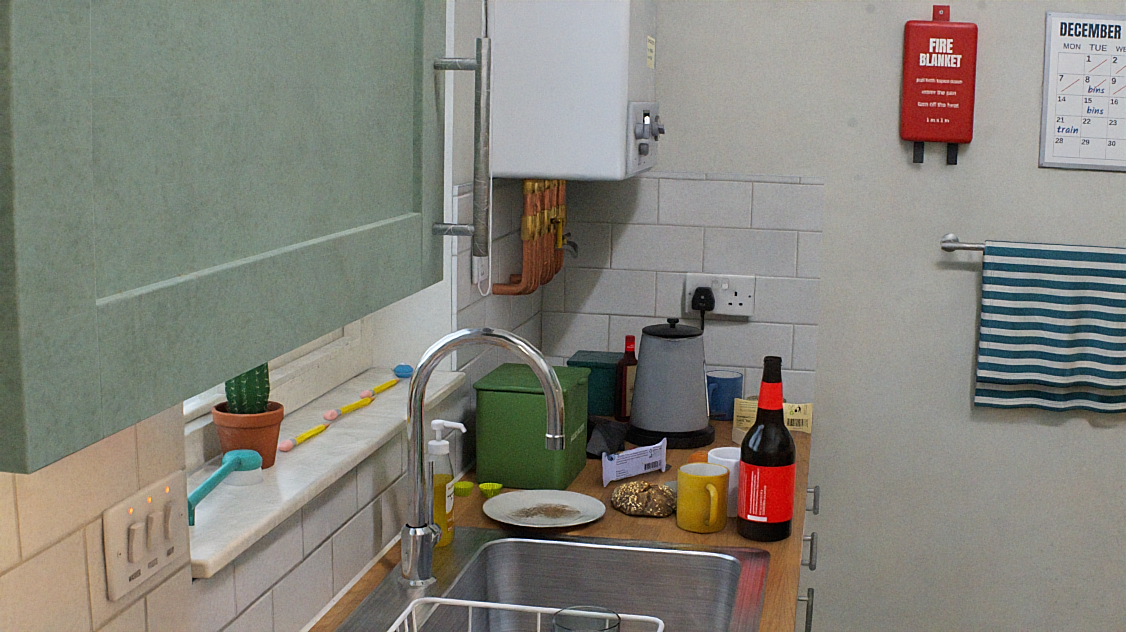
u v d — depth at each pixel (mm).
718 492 2089
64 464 1102
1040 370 2778
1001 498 2912
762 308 2916
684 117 2881
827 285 2894
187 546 1339
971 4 2746
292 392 1986
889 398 2915
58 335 536
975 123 2787
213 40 677
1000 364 2778
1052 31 2720
